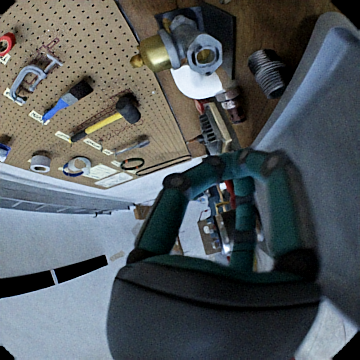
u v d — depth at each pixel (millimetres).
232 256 102
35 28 105
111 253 2766
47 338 583
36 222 1424
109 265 2548
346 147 52
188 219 5542
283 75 78
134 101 530
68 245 1839
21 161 558
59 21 133
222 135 396
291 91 74
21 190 763
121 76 398
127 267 55
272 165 65
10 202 836
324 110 63
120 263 2898
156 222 77
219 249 5069
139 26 257
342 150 57
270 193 59
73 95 346
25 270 961
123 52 314
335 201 74
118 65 353
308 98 72
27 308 666
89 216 2562
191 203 5622
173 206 84
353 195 52
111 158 916
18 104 284
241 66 162
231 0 73
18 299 631
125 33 254
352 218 52
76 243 2015
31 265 1082
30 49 153
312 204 110
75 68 300
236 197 135
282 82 80
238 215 126
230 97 200
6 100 233
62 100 343
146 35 292
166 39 141
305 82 58
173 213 82
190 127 864
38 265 1185
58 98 370
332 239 77
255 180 248
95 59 302
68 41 206
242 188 132
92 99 446
